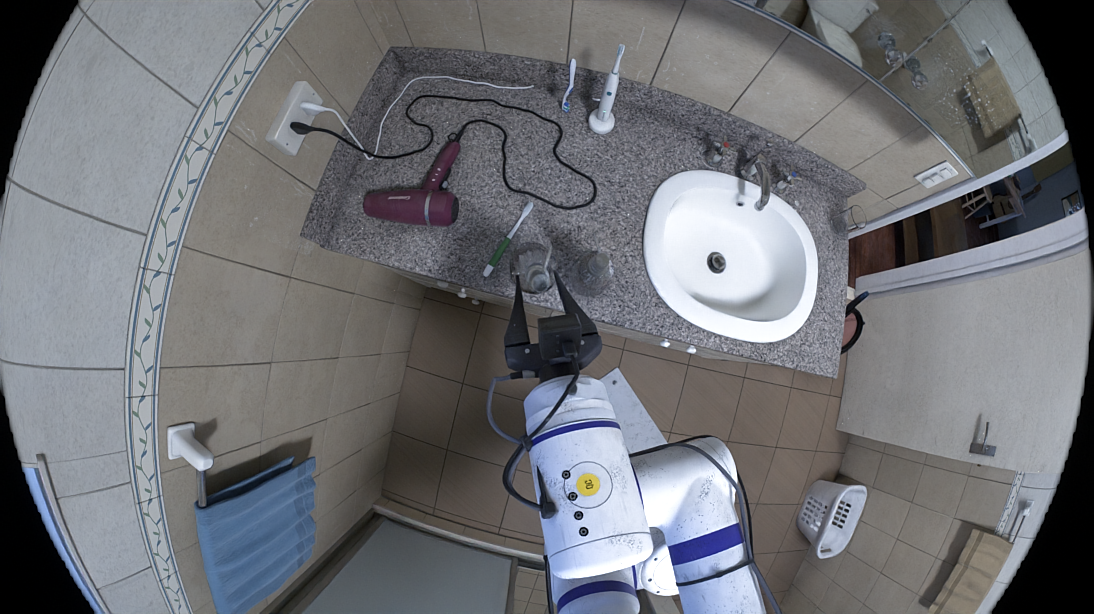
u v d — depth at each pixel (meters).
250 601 0.387
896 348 1.149
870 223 0.809
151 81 0.191
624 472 0.285
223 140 0.367
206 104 0.305
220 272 0.438
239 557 0.387
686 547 0.311
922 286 1.046
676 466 0.373
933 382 0.868
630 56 0.618
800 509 1.408
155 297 0.303
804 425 1.475
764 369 1.516
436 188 0.696
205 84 0.287
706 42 0.511
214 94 0.312
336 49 0.535
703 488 0.347
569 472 0.278
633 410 1.482
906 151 0.483
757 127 0.678
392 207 0.660
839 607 0.887
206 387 0.428
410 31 0.648
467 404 1.494
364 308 1.023
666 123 0.765
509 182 0.741
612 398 1.489
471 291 1.114
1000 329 0.520
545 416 0.322
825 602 1.001
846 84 0.436
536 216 0.731
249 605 0.377
